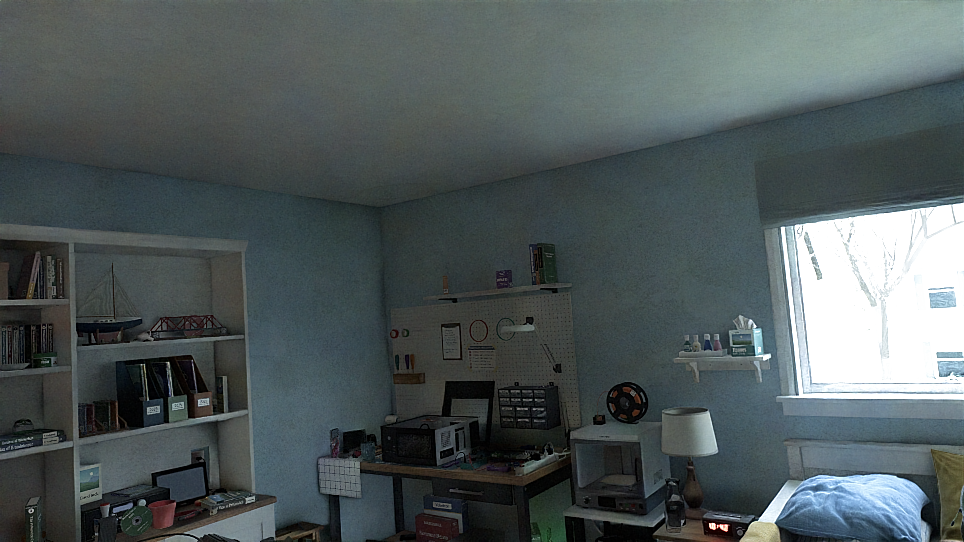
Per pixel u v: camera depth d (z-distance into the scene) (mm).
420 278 4345
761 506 3078
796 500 2404
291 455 3750
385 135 2877
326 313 4078
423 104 2507
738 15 1930
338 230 4235
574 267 3678
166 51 1889
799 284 3104
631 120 2924
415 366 4323
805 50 2243
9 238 2442
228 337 3164
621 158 3526
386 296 4522
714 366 3199
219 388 3162
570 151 3403
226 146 2866
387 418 4352
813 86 2636
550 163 3639
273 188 3753
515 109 2649
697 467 3256
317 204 4110
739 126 3158
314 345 3973
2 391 2610
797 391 2997
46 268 2582
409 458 3512
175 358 3102
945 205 2663
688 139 3316
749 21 1977
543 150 3341
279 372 3742
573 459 3149
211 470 3309
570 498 3663
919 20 2062
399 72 2174
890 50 2302
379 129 2783
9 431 2615
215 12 1685
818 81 2579
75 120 2402
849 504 2307
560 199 3740
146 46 1848
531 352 3804
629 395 3211
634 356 3460
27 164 2791
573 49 2090
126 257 3069
